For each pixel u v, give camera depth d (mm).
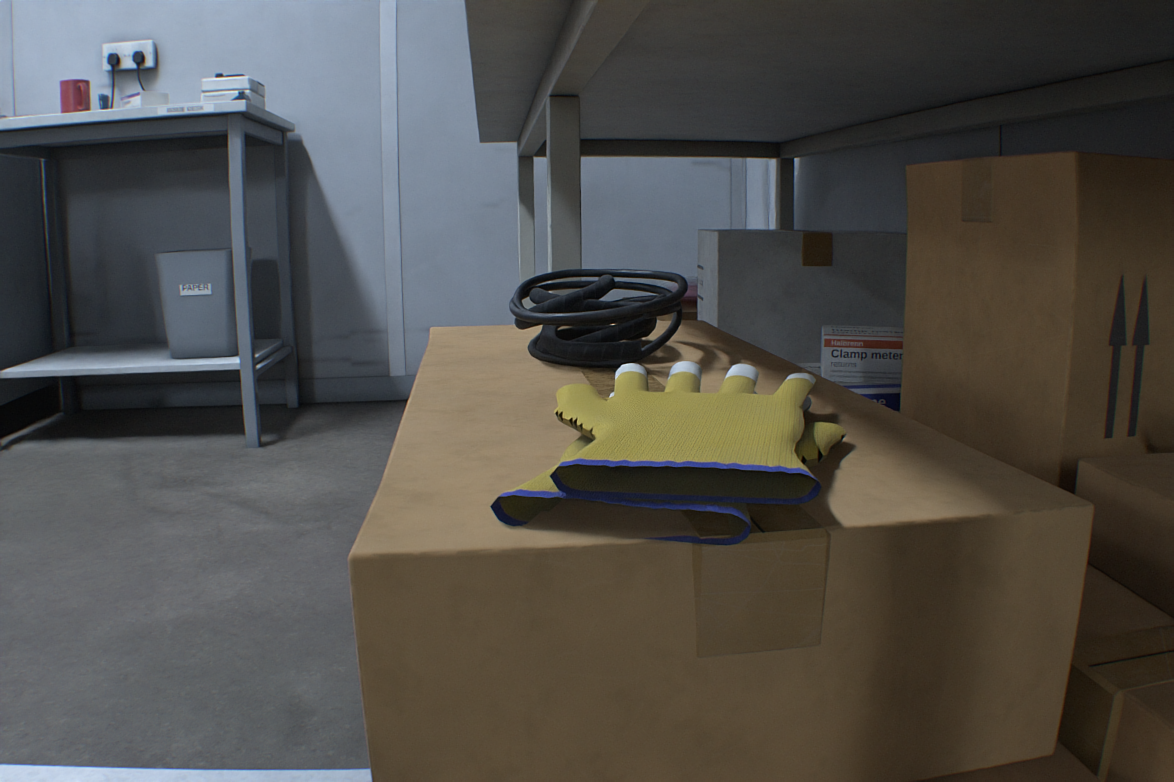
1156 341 567
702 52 1011
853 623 300
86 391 2788
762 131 1979
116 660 1144
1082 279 548
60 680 1078
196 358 2415
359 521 1743
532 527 300
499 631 285
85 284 2731
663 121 1786
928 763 319
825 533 292
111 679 1091
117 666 1127
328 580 1450
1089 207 539
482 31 881
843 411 470
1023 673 317
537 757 295
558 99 1082
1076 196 537
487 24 848
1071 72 1017
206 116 2144
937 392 730
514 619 285
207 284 2369
